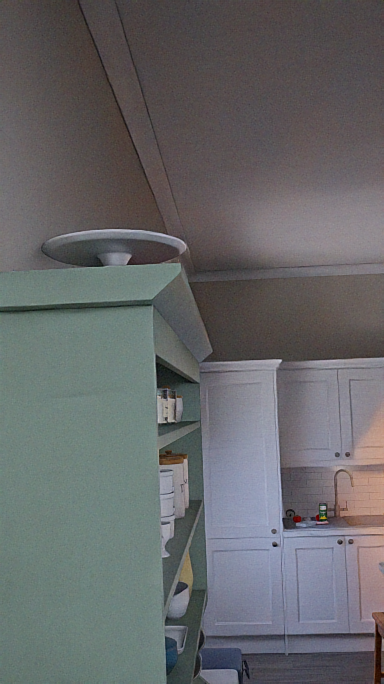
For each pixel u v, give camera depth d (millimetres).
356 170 3443
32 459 965
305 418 5425
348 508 5650
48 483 960
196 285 5934
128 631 932
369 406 5400
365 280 5837
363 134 2978
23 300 948
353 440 5381
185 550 1408
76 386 971
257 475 5122
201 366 5194
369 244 5082
